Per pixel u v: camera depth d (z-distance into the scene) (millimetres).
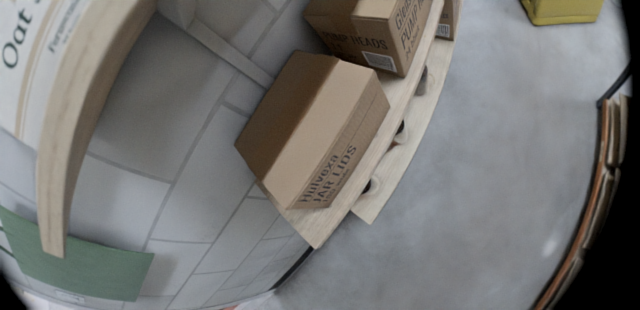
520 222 346
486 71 790
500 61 739
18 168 96
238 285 606
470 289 331
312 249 932
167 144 303
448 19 570
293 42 415
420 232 679
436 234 623
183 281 401
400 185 871
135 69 240
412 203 784
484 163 629
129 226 271
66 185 53
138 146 268
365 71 252
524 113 550
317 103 277
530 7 569
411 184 837
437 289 444
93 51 55
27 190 105
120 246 257
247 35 345
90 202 211
